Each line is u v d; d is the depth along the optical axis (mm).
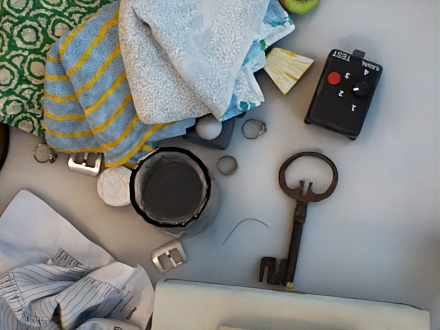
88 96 1058
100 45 1055
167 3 1058
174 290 982
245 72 1100
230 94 1074
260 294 986
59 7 1077
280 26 1117
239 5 1092
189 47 1061
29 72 1076
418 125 1137
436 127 1137
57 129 1085
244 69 1100
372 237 1130
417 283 1127
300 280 1127
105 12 1069
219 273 1128
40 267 1092
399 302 1125
